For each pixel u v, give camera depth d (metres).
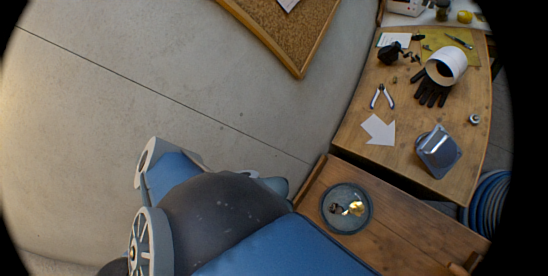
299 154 0.412
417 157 0.250
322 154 0.474
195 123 0.218
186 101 0.198
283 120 0.322
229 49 0.200
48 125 0.088
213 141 0.247
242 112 0.257
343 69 0.390
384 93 0.369
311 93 0.342
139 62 0.142
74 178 0.127
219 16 0.170
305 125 0.375
